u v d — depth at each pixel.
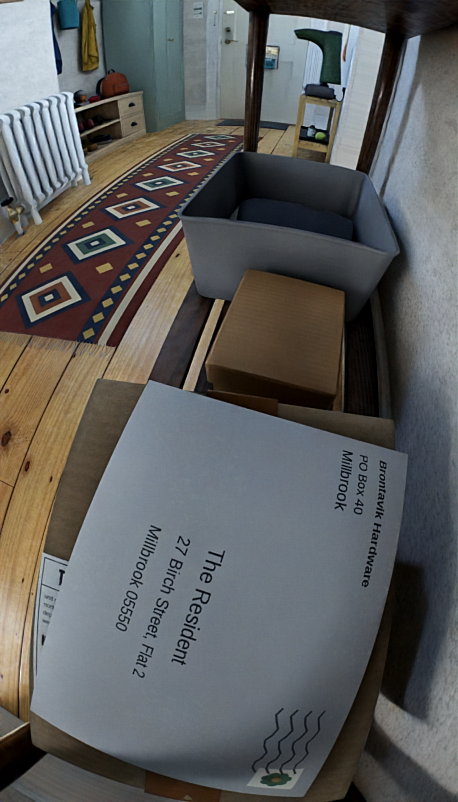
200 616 0.118
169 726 0.083
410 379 0.339
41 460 0.500
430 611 0.180
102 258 0.807
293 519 0.144
